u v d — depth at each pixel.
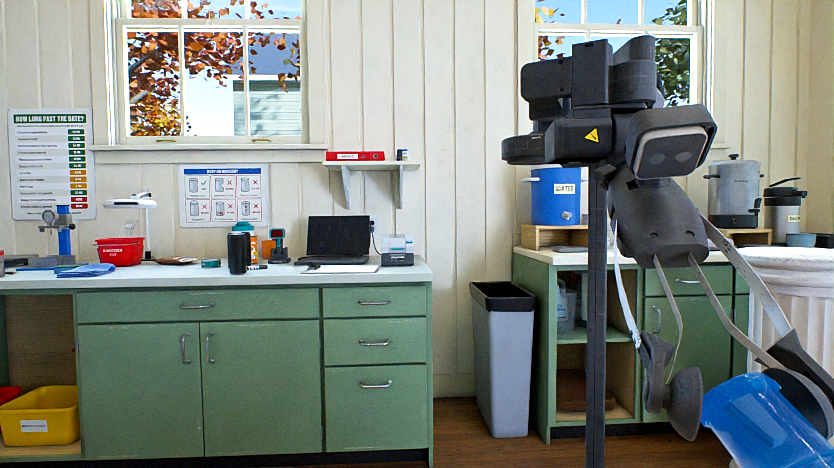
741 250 1.572
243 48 2.345
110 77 2.272
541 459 1.813
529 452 1.868
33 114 2.245
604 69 0.383
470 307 2.435
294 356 1.676
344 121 2.347
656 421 1.906
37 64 2.246
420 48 2.366
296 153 2.325
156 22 2.307
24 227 2.277
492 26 2.369
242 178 2.322
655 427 2.001
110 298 1.626
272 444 1.687
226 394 1.668
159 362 1.648
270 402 1.679
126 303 1.630
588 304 0.886
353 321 1.683
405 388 1.707
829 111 2.373
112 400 1.644
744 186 2.095
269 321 1.665
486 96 2.385
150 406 1.653
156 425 1.658
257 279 1.629
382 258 1.873
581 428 1.981
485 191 2.419
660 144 0.292
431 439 1.742
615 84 0.386
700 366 1.906
